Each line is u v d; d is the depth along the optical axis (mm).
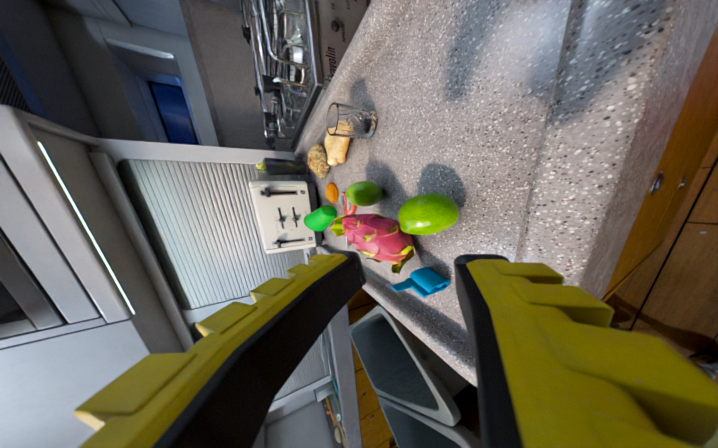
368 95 260
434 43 160
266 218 543
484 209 150
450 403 311
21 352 399
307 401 1685
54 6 688
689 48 79
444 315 213
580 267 92
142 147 532
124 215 536
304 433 1479
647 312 581
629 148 75
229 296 747
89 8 700
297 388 1026
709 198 466
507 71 120
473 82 139
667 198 298
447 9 145
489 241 152
